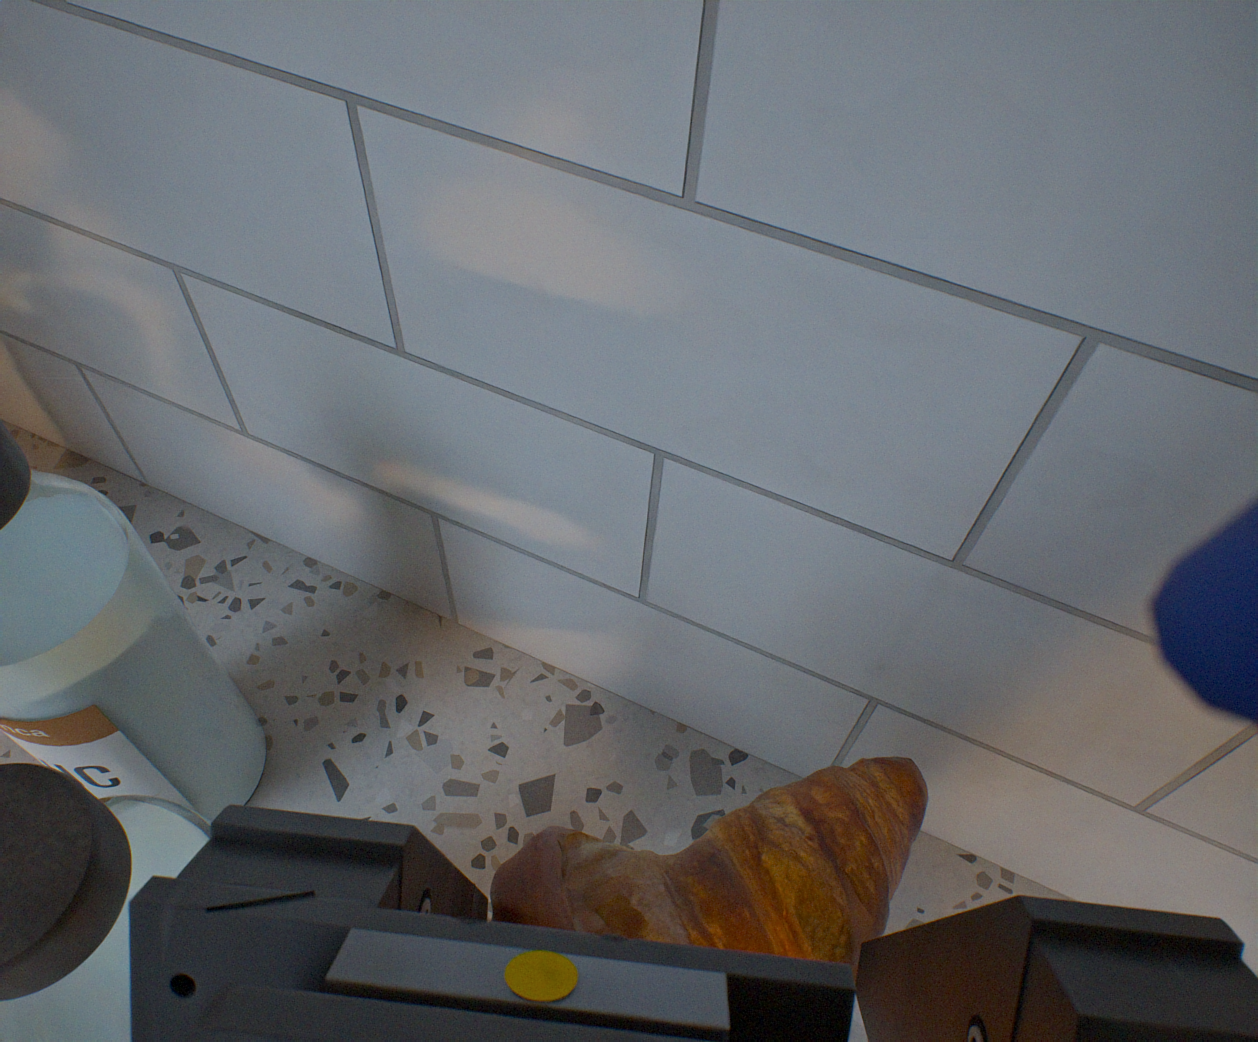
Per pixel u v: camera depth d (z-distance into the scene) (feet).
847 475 0.727
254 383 1.018
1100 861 0.995
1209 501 0.602
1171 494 0.610
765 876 0.675
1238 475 0.578
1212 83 0.432
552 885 0.647
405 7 0.587
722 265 0.630
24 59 0.783
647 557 0.937
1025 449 0.634
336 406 0.980
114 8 0.695
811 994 0.337
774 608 0.906
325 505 1.166
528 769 1.153
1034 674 0.809
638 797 1.138
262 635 1.244
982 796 1.000
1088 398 0.584
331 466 1.083
